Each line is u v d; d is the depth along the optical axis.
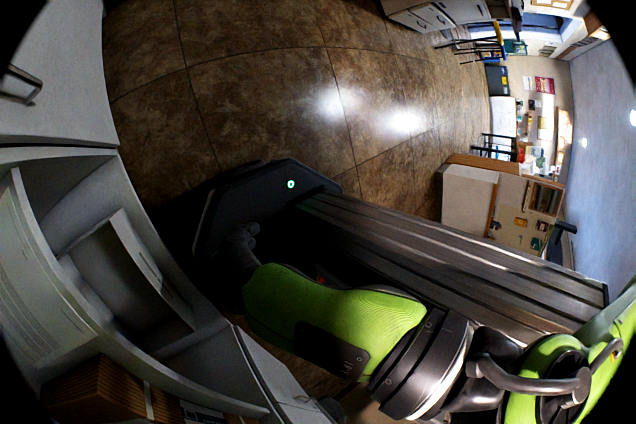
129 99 0.361
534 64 1.985
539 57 1.693
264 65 0.597
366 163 1.036
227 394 0.384
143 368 0.137
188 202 0.580
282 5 0.528
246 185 0.449
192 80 0.472
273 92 0.652
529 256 0.164
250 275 0.107
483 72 3.142
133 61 0.317
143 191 0.474
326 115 0.815
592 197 1.048
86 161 0.196
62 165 0.119
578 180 1.722
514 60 2.493
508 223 1.347
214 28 0.437
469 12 0.543
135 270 0.408
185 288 0.524
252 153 0.676
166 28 0.334
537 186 0.958
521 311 0.118
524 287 0.135
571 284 0.085
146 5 0.232
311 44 0.669
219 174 0.624
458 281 0.194
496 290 0.156
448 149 1.787
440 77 1.429
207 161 0.588
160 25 0.314
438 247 0.256
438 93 1.437
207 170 0.595
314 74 0.724
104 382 0.064
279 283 0.096
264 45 0.566
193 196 0.586
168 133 0.482
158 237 0.449
